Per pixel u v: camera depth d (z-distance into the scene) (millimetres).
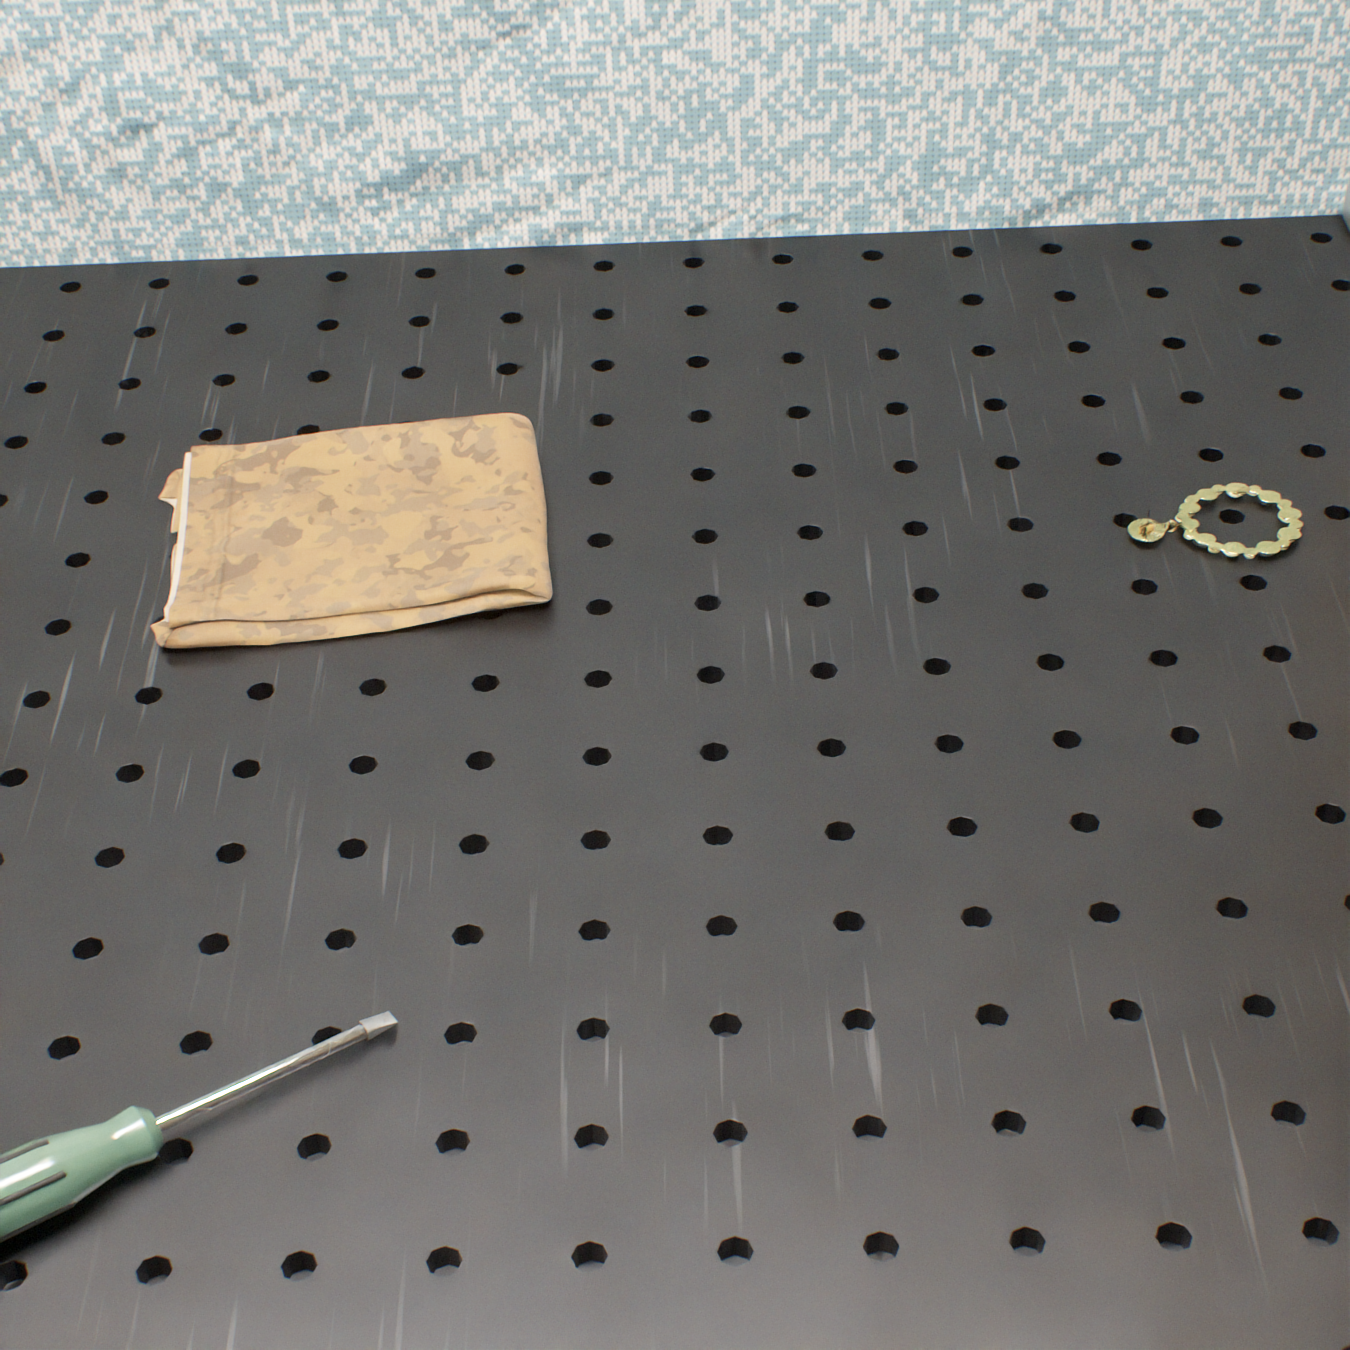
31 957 926
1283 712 1009
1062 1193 821
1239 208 1328
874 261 1311
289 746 1017
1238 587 1076
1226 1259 797
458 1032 896
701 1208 822
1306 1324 777
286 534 1117
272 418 1213
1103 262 1301
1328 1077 856
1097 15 1247
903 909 928
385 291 1306
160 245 1335
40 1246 820
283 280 1320
